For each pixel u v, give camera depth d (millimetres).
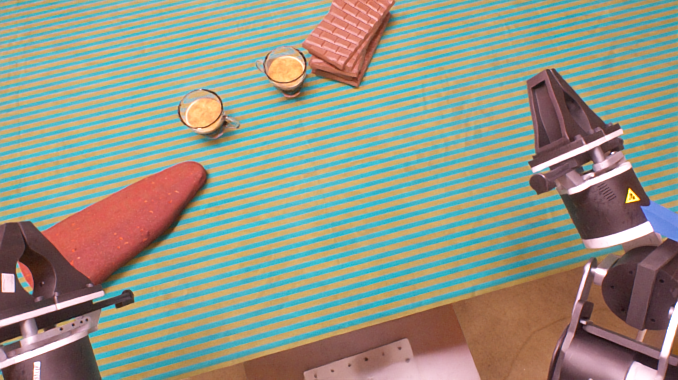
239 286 571
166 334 554
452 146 631
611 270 333
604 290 341
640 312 321
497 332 1286
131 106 664
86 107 665
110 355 547
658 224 308
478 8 710
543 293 1320
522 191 606
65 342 302
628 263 323
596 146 315
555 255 576
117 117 658
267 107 658
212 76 678
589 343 338
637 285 319
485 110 649
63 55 697
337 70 636
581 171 362
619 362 318
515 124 640
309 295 566
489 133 636
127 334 555
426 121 645
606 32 689
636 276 318
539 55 678
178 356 545
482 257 577
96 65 689
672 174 610
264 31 704
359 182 615
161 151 638
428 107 652
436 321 848
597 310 1301
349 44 631
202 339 551
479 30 696
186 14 718
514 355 1265
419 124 643
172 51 695
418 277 570
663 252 320
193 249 589
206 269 580
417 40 692
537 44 685
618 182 315
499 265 573
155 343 550
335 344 838
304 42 634
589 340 340
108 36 707
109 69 686
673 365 321
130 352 547
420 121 645
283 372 823
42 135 650
